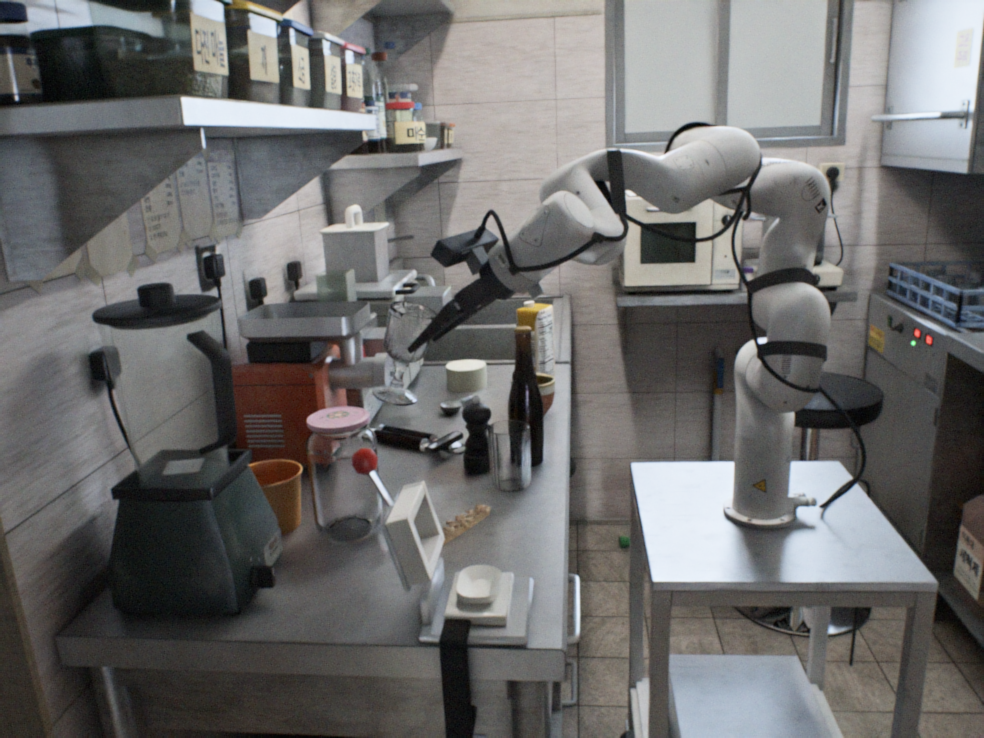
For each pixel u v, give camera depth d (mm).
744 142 1136
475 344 2391
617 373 2839
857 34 2458
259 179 1489
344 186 2006
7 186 854
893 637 2237
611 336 2804
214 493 932
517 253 1027
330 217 2032
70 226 860
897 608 2371
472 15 2552
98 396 1038
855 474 2838
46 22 939
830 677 2088
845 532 1335
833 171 2523
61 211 856
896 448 2467
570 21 2529
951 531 2249
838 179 2548
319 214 1955
